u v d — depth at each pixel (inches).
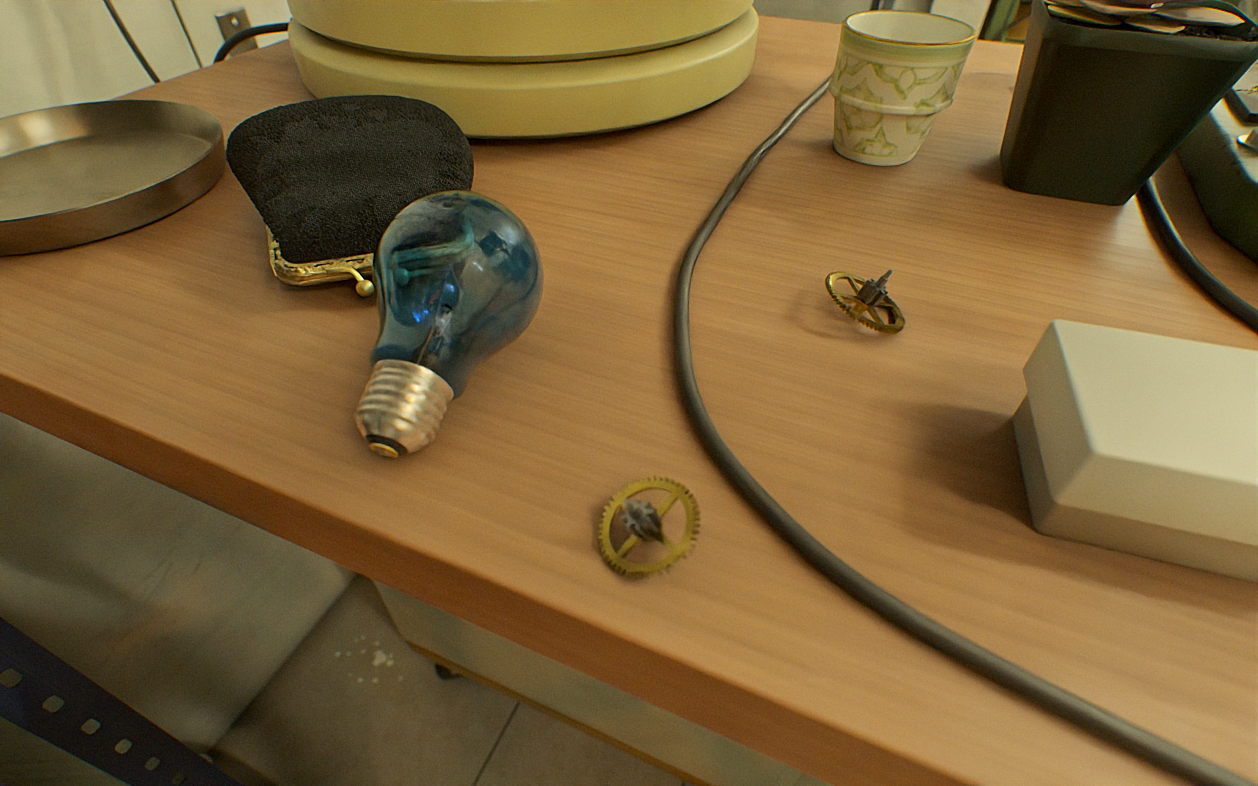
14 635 13.58
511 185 13.91
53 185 13.54
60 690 14.87
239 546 38.94
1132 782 5.60
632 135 15.93
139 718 17.11
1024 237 12.40
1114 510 6.70
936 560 7.20
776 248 12.06
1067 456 6.75
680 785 40.48
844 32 13.48
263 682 44.50
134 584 33.18
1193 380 7.06
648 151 15.24
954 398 9.12
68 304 10.65
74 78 24.59
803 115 16.96
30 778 19.93
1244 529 6.39
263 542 40.67
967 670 6.31
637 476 8.06
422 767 41.14
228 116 16.71
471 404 8.98
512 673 36.56
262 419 8.75
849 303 10.79
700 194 13.64
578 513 7.64
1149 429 6.51
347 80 15.05
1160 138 12.06
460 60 14.15
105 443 9.55
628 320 10.41
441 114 12.57
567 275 11.36
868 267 11.60
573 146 15.43
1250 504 6.17
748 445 8.45
